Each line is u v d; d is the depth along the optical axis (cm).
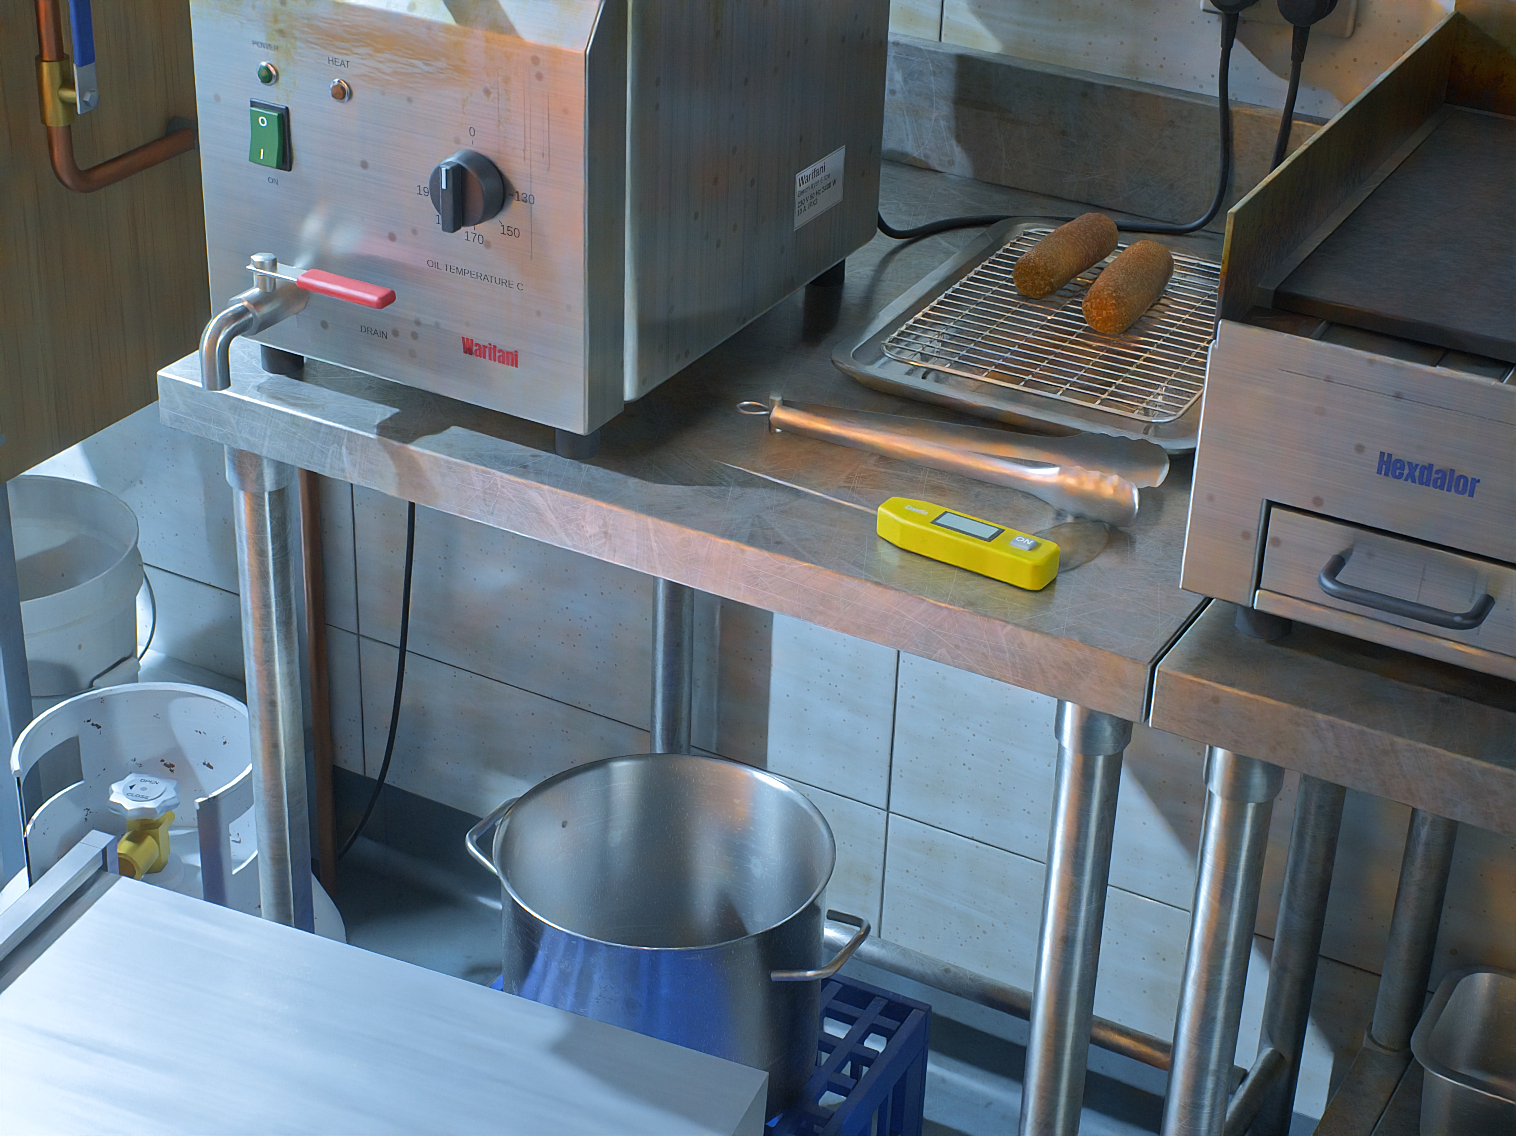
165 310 233.0
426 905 275.3
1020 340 182.5
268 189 165.6
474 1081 171.2
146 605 283.9
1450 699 143.5
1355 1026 228.9
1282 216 145.0
